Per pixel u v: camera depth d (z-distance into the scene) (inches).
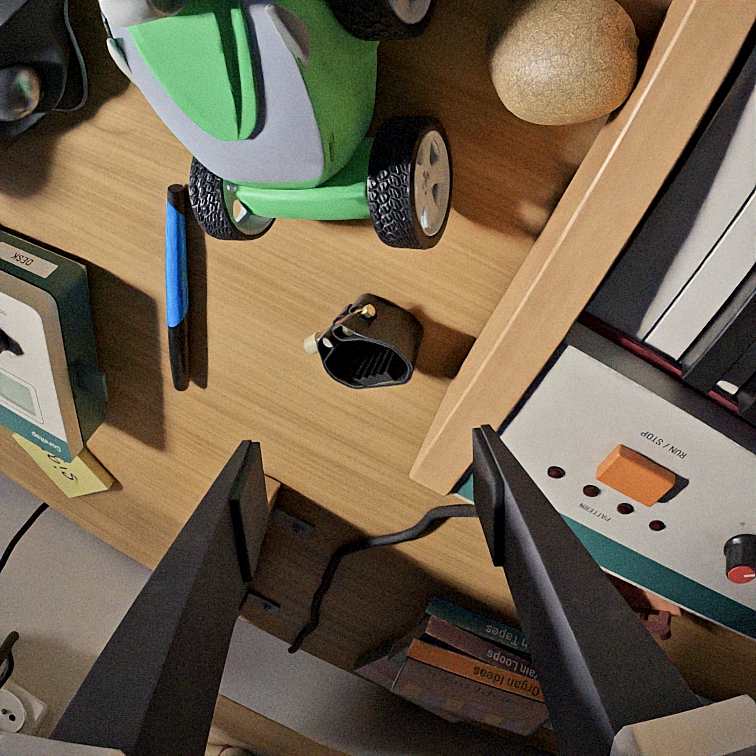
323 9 7.31
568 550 4.35
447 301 12.48
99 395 16.55
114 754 2.52
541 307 8.67
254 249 13.25
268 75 7.44
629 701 2.89
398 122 9.44
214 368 15.96
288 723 23.90
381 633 21.65
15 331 14.72
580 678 3.32
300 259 13.03
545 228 10.26
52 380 15.39
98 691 3.13
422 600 19.39
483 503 6.21
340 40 7.78
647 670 3.09
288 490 18.08
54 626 23.39
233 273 13.85
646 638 3.35
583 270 8.20
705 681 17.69
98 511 23.61
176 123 8.54
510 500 5.30
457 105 10.02
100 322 16.45
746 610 11.14
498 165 10.44
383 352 13.20
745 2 5.68
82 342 16.09
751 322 7.97
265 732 13.35
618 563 11.46
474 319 12.53
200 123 8.25
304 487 17.73
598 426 9.69
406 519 17.09
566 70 7.38
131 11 6.13
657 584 11.48
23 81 10.49
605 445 9.87
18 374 15.90
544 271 8.38
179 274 13.83
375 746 24.17
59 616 23.72
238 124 8.08
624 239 7.81
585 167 8.89
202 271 14.11
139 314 15.71
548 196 10.48
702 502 9.88
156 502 21.31
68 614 23.90
